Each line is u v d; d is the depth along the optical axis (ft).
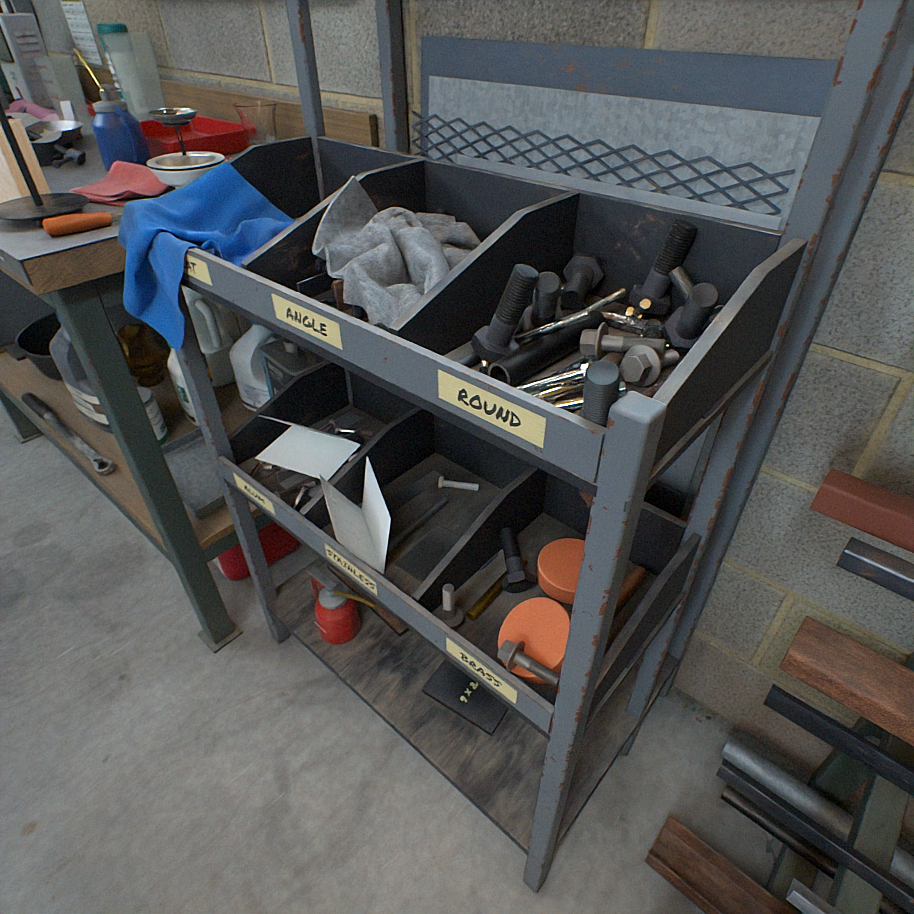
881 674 1.532
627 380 1.754
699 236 1.947
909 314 2.215
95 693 4.122
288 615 4.072
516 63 2.746
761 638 3.419
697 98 2.320
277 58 3.814
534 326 1.980
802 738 3.572
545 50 2.634
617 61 2.457
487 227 2.508
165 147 3.676
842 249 2.159
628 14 2.362
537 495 3.009
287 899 3.190
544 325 1.881
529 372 1.791
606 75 2.507
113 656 4.348
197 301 5.060
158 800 3.580
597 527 1.512
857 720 3.205
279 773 3.700
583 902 3.175
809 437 2.682
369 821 3.486
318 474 3.202
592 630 1.734
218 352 5.198
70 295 2.724
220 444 3.278
